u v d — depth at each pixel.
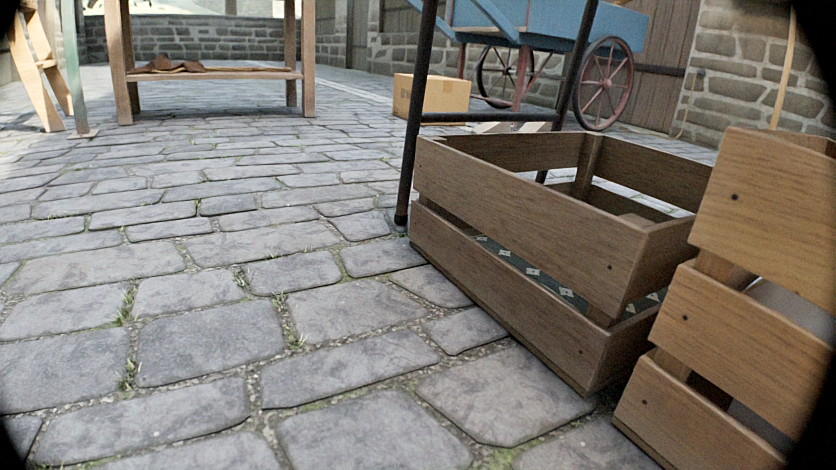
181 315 0.488
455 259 0.587
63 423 0.321
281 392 0.392
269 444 0.339
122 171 1.002
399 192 0.770
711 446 0.285
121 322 0.467
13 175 0.925
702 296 0.286
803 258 0.219
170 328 0.463
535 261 0.444
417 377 0.432
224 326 0.476
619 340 0.389
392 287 0.597
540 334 0.452
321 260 0.645
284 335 0.478
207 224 0.738
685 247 0.383
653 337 0.327
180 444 0.329
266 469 0.315
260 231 0.732
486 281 0.529
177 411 0.357
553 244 0.417
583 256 0.385
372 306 0.541
